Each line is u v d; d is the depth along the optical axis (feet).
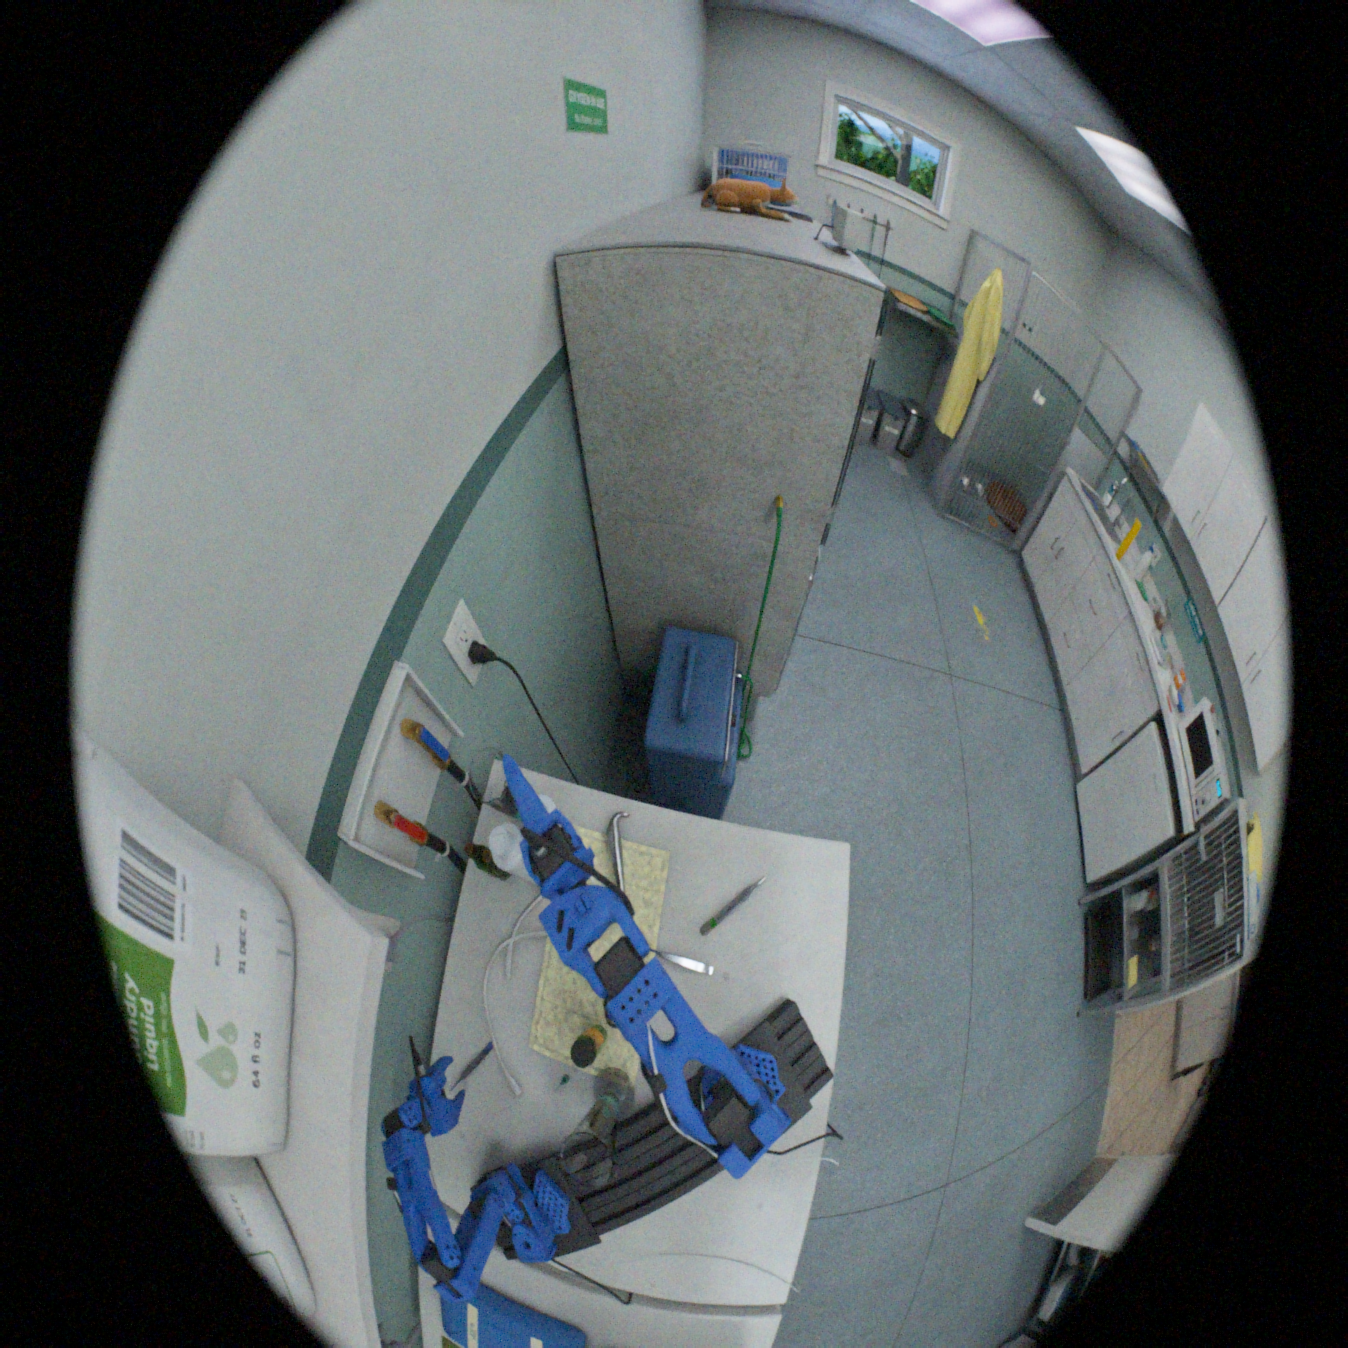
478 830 1.887
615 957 0.839
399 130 0.444
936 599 6.821
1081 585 4.974
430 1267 0.337
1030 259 3.986
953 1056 3.427
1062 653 5.660
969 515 8.218
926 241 5.339
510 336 1.696
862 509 7.876
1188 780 1.780
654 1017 1.538
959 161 3.351
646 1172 1.115
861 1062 3.635
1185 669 2.327
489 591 2.049
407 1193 0.501
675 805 4.694
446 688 1.745
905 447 8.940
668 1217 1.080
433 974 1.625
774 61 3.233
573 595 3.401
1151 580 3.352
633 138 2.263
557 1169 1.076
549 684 3.111
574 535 3.217
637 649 4.909
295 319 0.472
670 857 1.865
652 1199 1.058
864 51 2.309
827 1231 2.553
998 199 3.443
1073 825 4.605
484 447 1.739
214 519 0.387
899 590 6.870
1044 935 3.883
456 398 1.420
